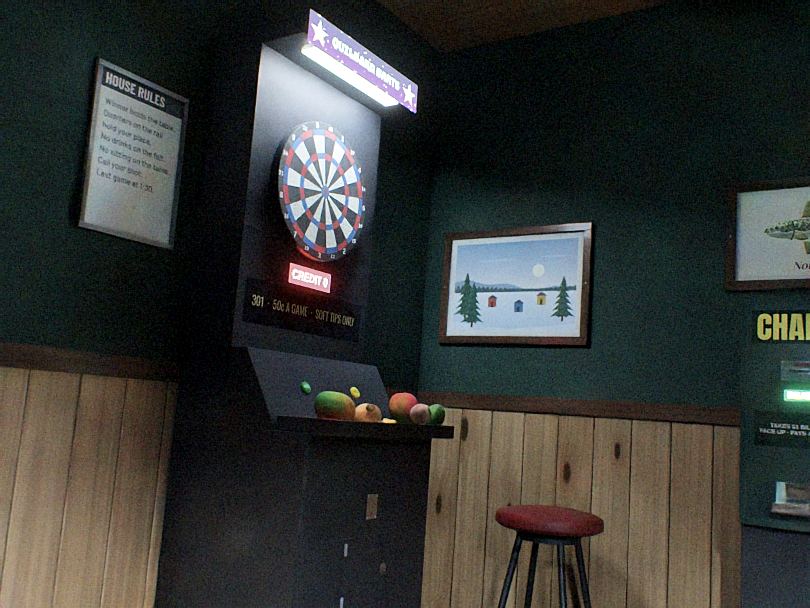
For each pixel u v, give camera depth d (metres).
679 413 2.795
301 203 2.409
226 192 2.303
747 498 2.295
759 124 2.802
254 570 2.028
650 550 2.786
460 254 3.394
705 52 2.948
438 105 3.587
